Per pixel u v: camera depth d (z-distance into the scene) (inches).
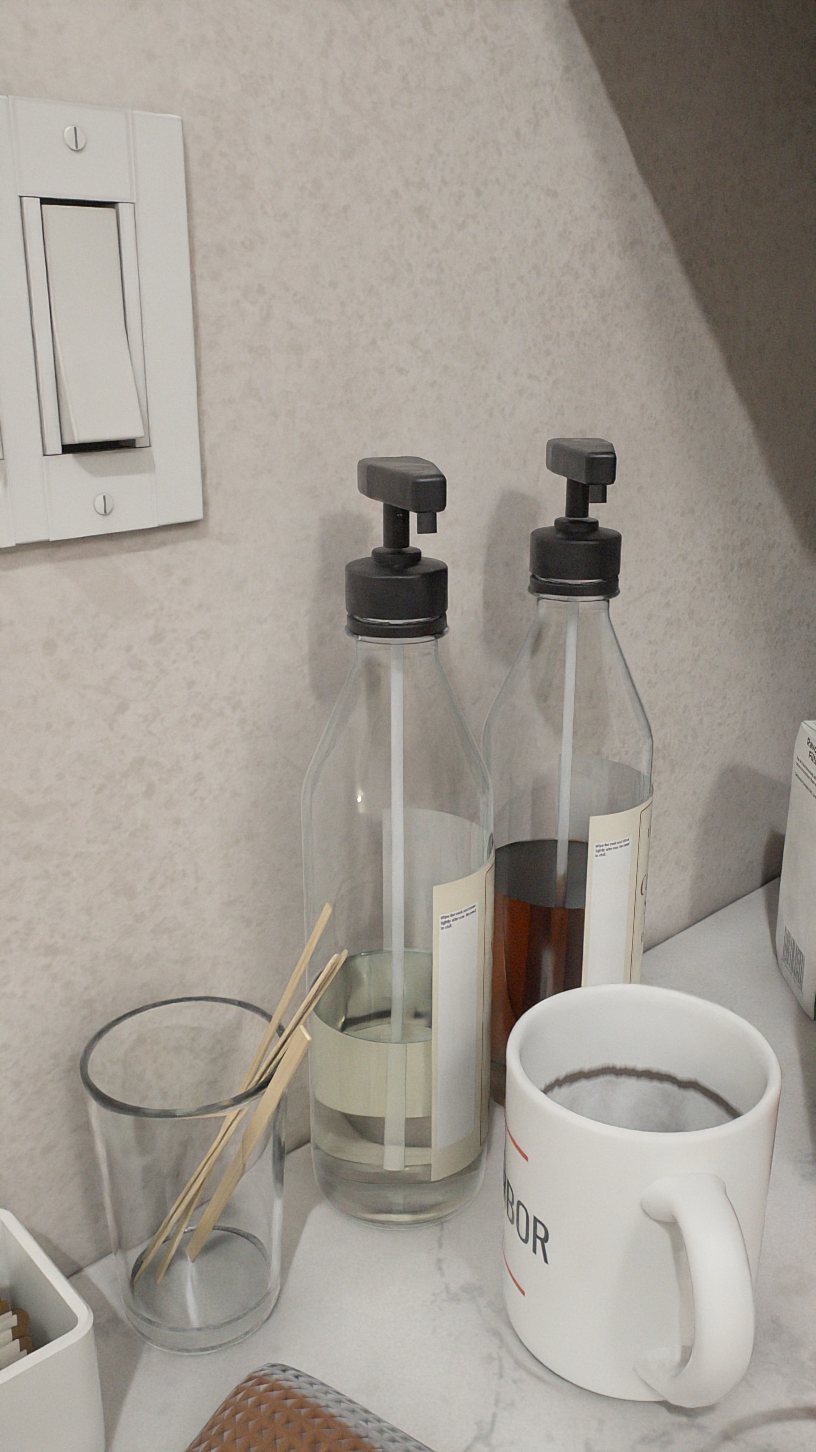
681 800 24.43
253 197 14.66
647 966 23.98
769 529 24.35
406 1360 15.01
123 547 14.55
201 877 16.51
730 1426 14.10
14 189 12.51
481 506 18.57
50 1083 15.60
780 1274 16.32
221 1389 14.61
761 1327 15.47
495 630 19.44
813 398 24.35
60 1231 16.25
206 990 17.03
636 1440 13.93
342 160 15.41
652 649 22.53
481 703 19.61
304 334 15.62
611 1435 13.99
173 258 13.90
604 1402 14.42
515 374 18.42
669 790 24.04
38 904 14.87
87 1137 16.20
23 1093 15.35
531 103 17.38
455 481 18.07
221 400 15.01
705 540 22.90
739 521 23.54
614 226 19.17
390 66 15.58
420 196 16.40
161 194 13.63
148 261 13.70
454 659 18.94
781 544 24.80
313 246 15.41
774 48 20.91
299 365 15.68
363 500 16.94
